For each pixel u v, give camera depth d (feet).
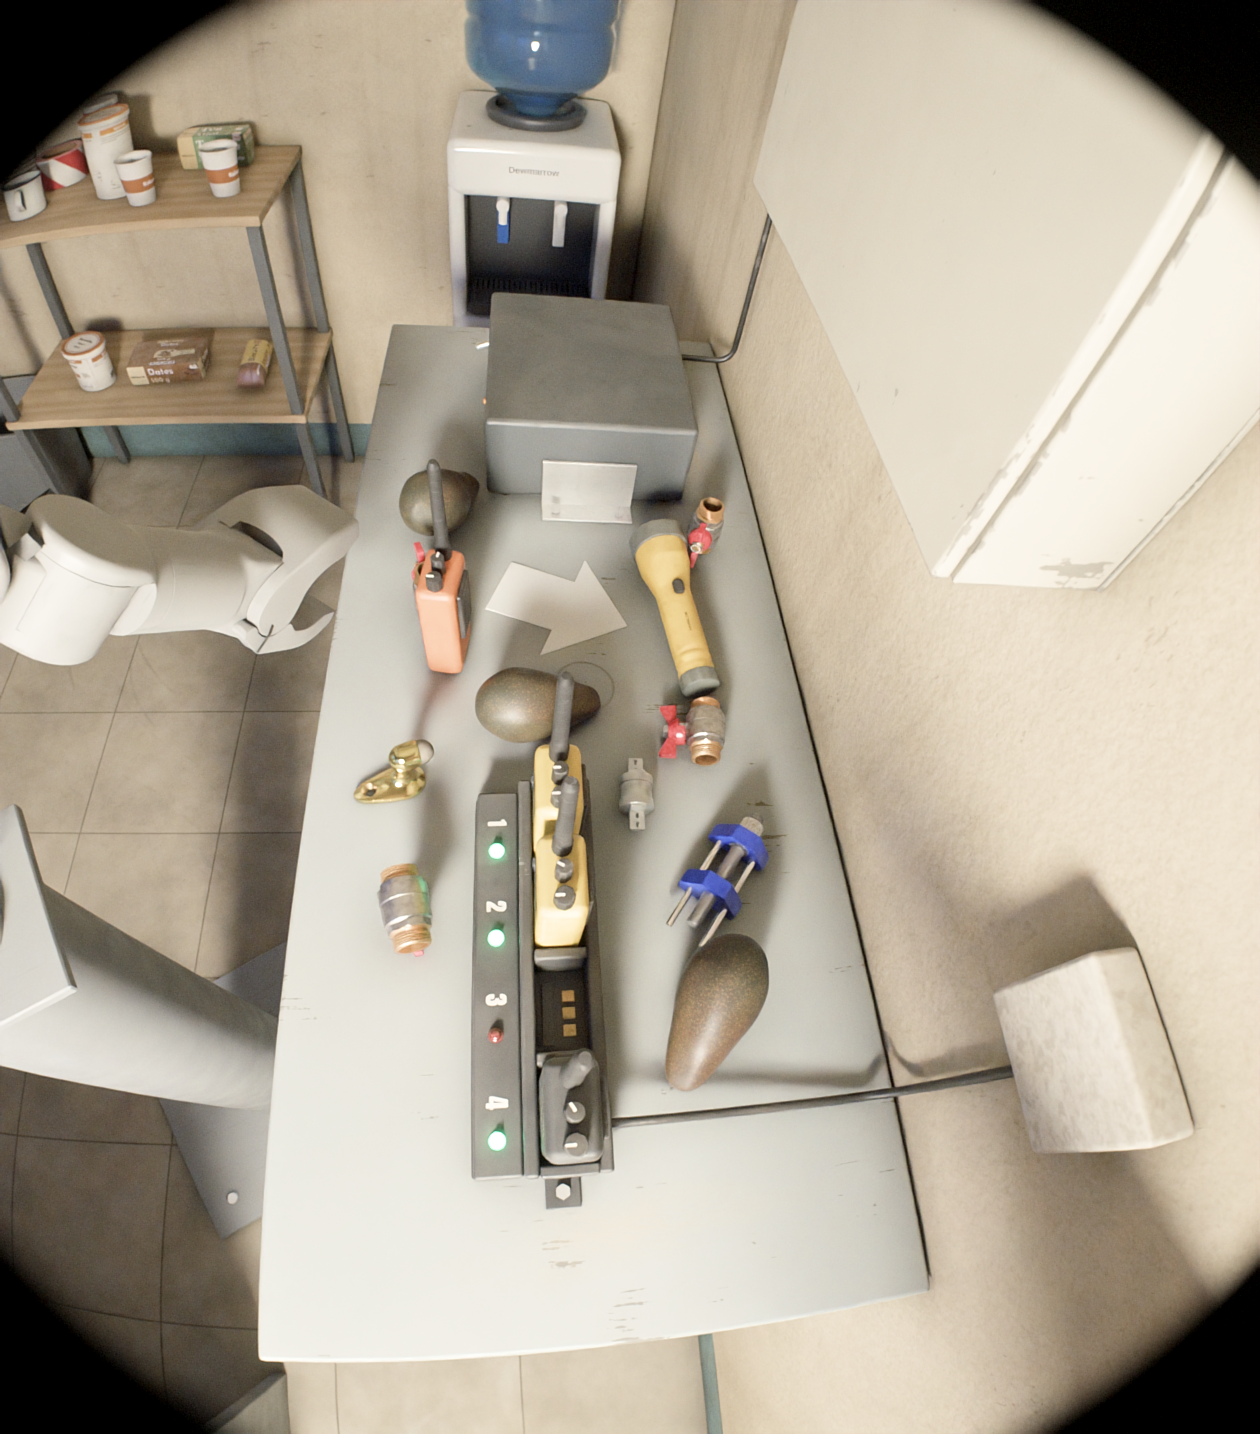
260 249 3.983
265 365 5.110
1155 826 1.003
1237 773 0.867
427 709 2.104
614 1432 3.315
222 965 4.311
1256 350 0.714
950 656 1.534
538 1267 1.432
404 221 5.004
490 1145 1.476
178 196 3.882
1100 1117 0.960
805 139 1.421
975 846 1.447
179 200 3.853
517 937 1.723
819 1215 1.551
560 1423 3.311
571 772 1.599
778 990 1.814
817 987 1.831
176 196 3.881
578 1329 1.378
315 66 4.005
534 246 4.600
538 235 4.538
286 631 1.711
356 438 6.636
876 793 1.861
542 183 3.958
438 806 1.952
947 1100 1.513
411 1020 1.663
